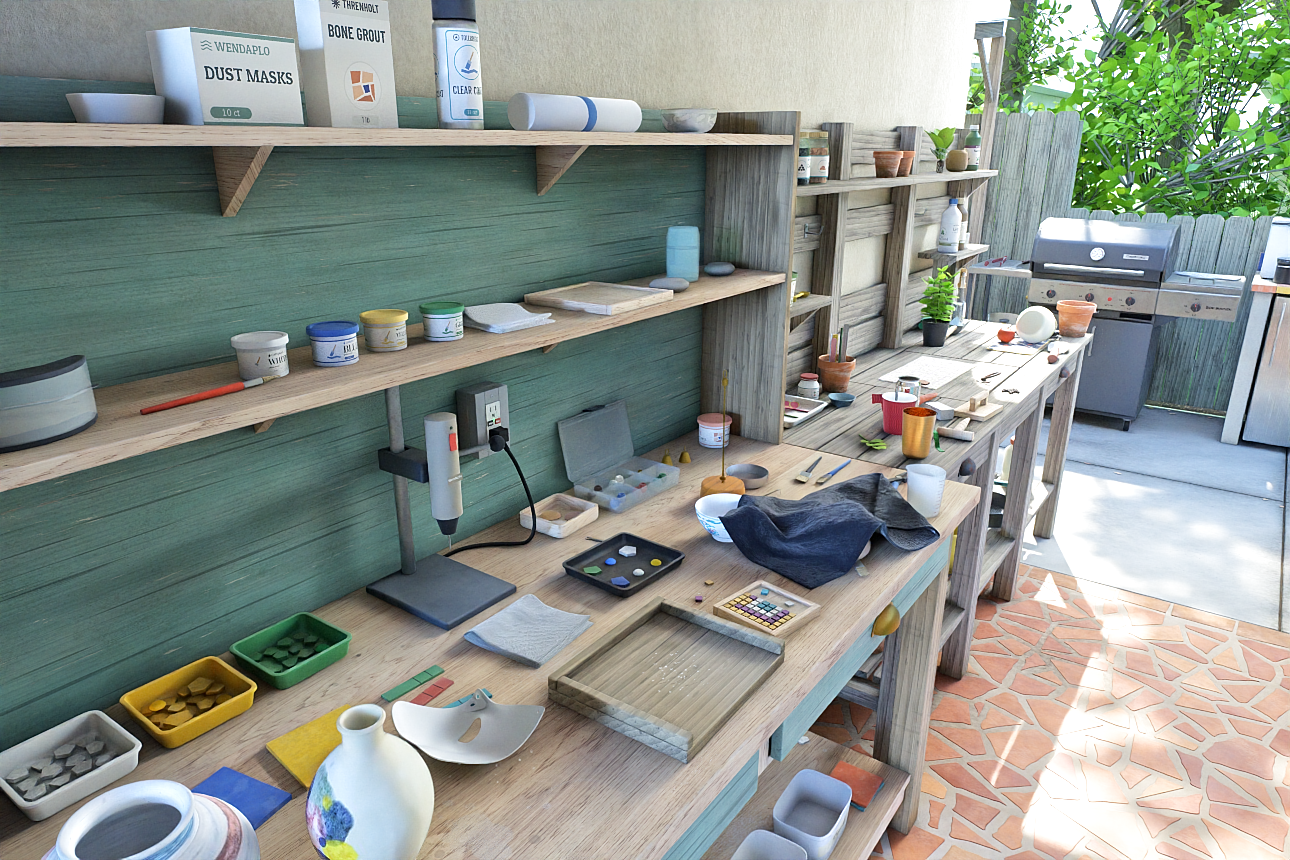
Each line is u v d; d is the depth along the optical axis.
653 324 1.959
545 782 0.989
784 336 2.005
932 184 3.366
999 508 3.307
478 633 1.253
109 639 1.100
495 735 1.056
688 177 1.961
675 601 1.379
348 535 1.375
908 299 3.326
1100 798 2.201
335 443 1.322
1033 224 5.651
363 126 1.125
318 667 1.185
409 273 1.375
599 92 1.688
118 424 0.901
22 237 0.942
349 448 1.345
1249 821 2.128
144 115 0.904
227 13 1.090
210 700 1.112
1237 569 3.388
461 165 1.420
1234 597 3.179
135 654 1.131
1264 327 4.568
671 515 1.696
